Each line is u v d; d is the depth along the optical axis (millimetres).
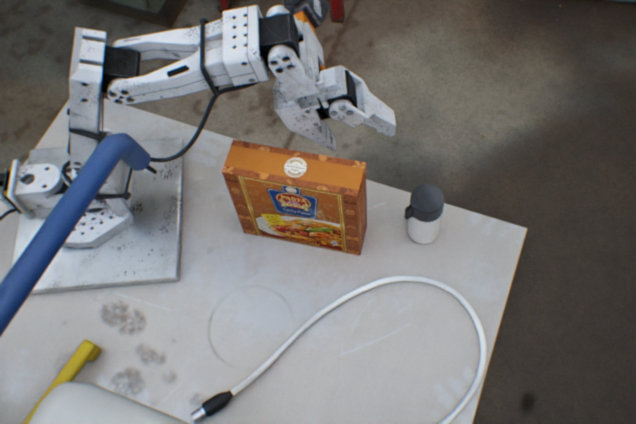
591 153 1824
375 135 1899
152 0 1999
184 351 711
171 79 560
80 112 589
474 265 733
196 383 694
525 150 1843
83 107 583
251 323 720
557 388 1548
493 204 1774
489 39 2028
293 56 547
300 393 682
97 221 759
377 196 780
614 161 1808
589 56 1973
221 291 739
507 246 741
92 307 741
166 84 564
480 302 713
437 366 685
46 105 2025
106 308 739
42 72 2084
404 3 2118
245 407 679
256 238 766
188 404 685
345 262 745
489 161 1835
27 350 723
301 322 716
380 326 708
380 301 721
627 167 1797
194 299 737
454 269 732
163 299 739
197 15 2153
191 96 2006
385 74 1996
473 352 689
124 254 755
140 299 741
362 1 2134
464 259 737
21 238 773
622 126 1856
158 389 694
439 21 2074
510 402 1540
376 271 737
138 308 736
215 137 834
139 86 564
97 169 346
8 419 691
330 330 710
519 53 1996
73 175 675
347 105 610
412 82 1975
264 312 724
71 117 594
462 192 1796
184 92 574
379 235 757
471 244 745
